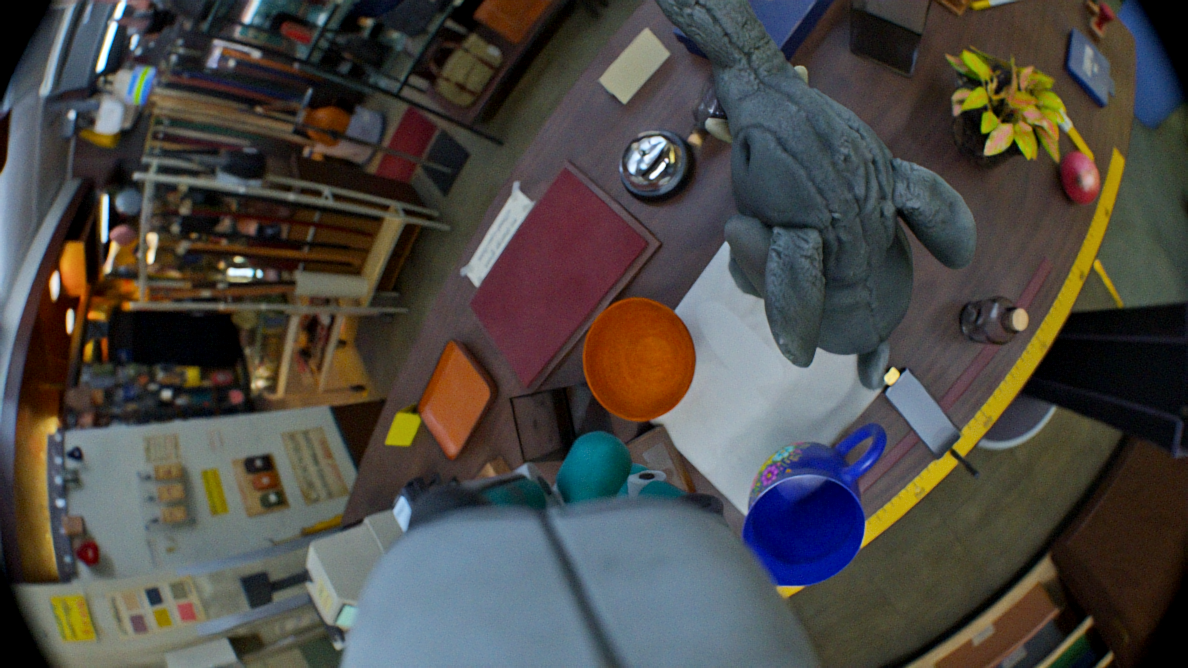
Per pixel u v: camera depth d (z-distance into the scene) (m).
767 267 0.184
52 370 0.681
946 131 0.248
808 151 0.150
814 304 0.178
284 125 1.841
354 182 1.738
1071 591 0.329
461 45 1.331
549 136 0.495
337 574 0.487
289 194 1.188
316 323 2.101
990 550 0.729
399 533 0.628
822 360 0.334
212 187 0.894
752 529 0.271
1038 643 0.331
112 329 3.495
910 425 0.279
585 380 0.470
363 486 0.806
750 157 0.181
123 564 0.489
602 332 0.415
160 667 0.315
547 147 0.496
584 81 0.465
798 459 0.269
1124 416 0.183
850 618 0.991
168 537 0.762
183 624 0.399
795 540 0.300
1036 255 0.205
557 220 0.472
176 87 1.013
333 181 1.597
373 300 2.441
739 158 0.198
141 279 0.800
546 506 0.088
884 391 0.297
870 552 0.987
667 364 0.408
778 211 0.177
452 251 1.974
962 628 0.705
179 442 1.065
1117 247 0.422
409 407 0.642
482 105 1.539
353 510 0.858
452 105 1.653
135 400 1.147
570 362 0.481
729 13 0.138
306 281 1.564
